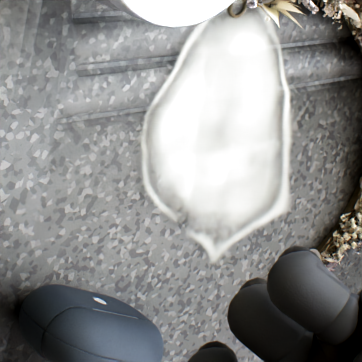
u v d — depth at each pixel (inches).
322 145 18.60
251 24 16.41
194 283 17.18
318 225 19.18
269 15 16.74
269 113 17.25
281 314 6.20
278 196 18.11
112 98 14.91
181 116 15.86
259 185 17.56
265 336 6.16
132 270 16.08
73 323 13.45
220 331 18.01
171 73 15.58
